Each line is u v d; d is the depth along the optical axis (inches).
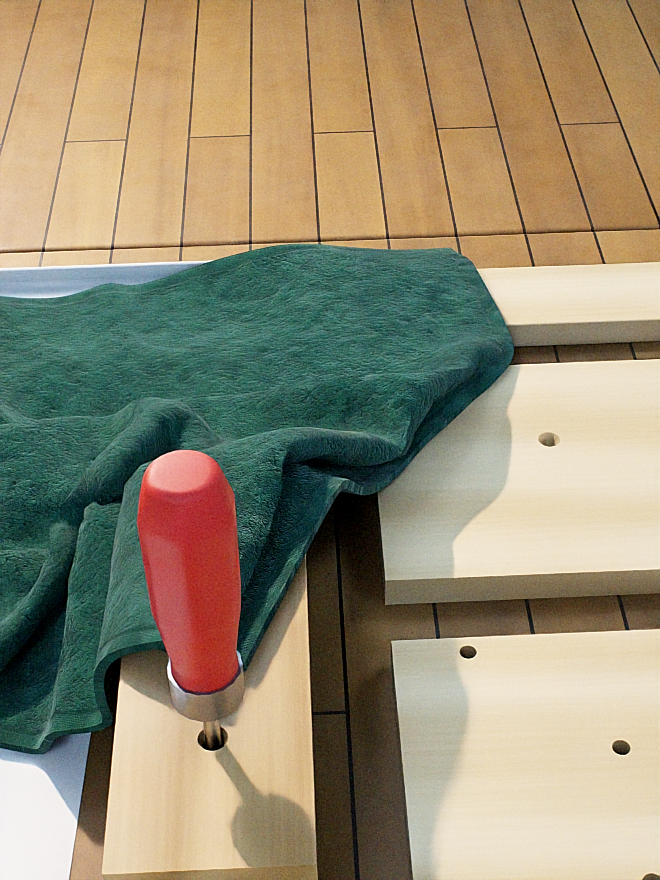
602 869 20.58
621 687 23.07
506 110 38.82
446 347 29.16
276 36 42.45
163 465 16.73
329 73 40.61
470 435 27.78
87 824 22.02
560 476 26.86
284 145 37.59
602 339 30.83
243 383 29.06
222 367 29.41
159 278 32.69
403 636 24.78
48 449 27.24
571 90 39.62
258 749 19.68
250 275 32.12
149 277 32.68
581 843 20.91
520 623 24.96
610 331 30.70
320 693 23.87
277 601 21.51
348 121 38.50
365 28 42.75
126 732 19.94
